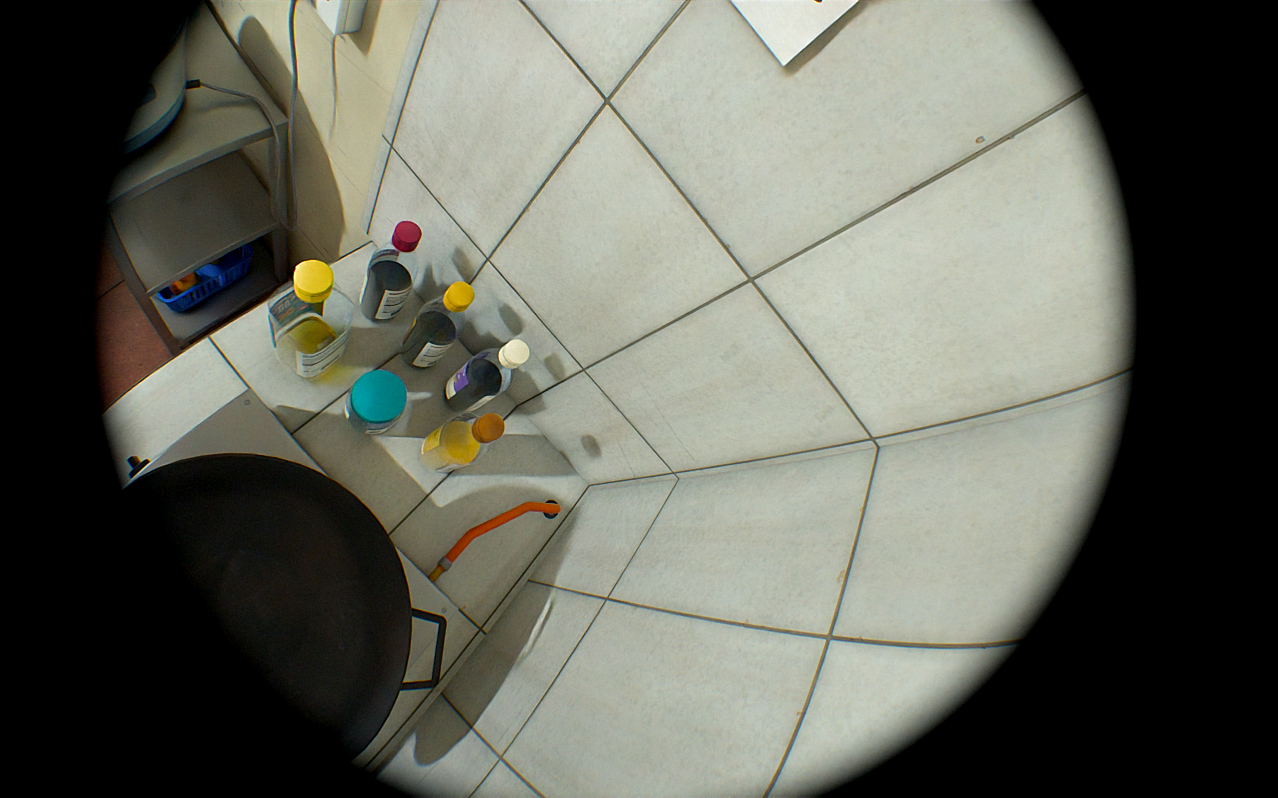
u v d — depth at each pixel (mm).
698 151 364
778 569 389
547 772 347
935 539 304
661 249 439
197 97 616
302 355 525
